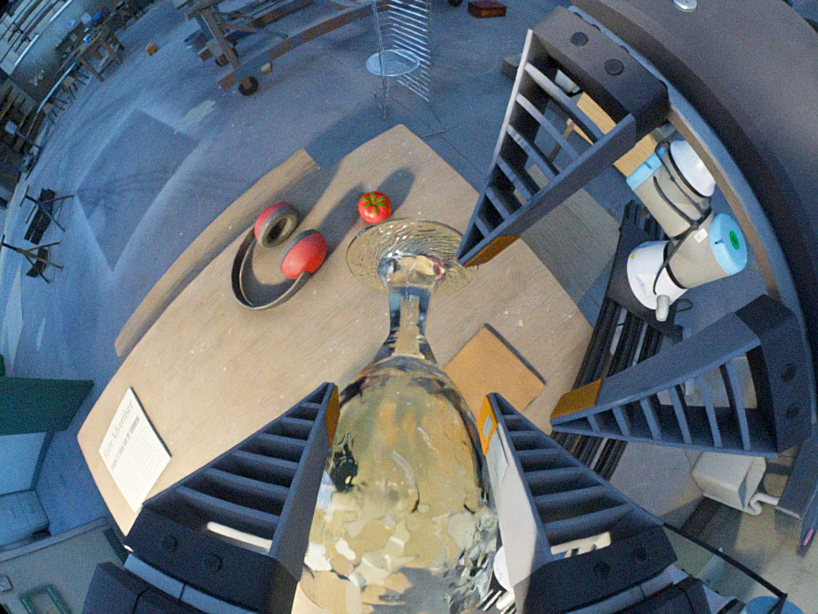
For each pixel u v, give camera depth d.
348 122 1.419
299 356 0.466
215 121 1.489
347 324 0.474
